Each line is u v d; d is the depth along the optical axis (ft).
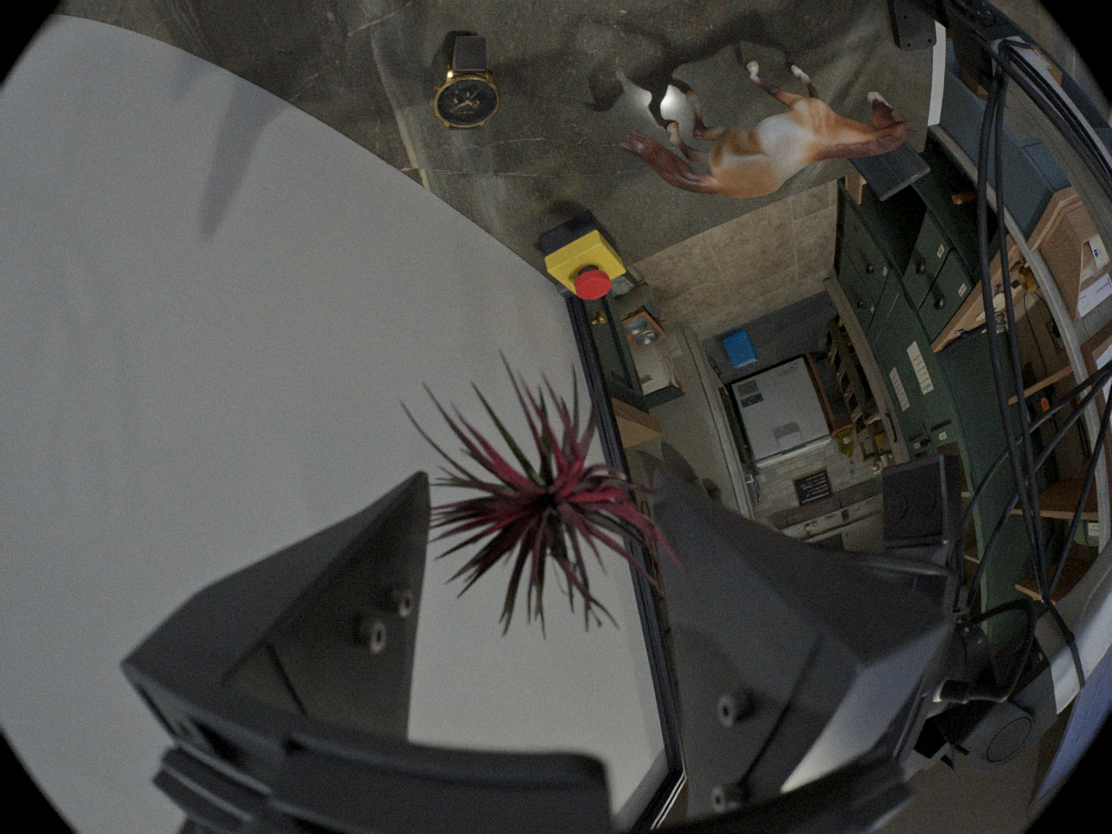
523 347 1.330
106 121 0.236
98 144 0.237
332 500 0.592
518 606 0.875
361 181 0.880
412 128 0.912
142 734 0.164
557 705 0.836
